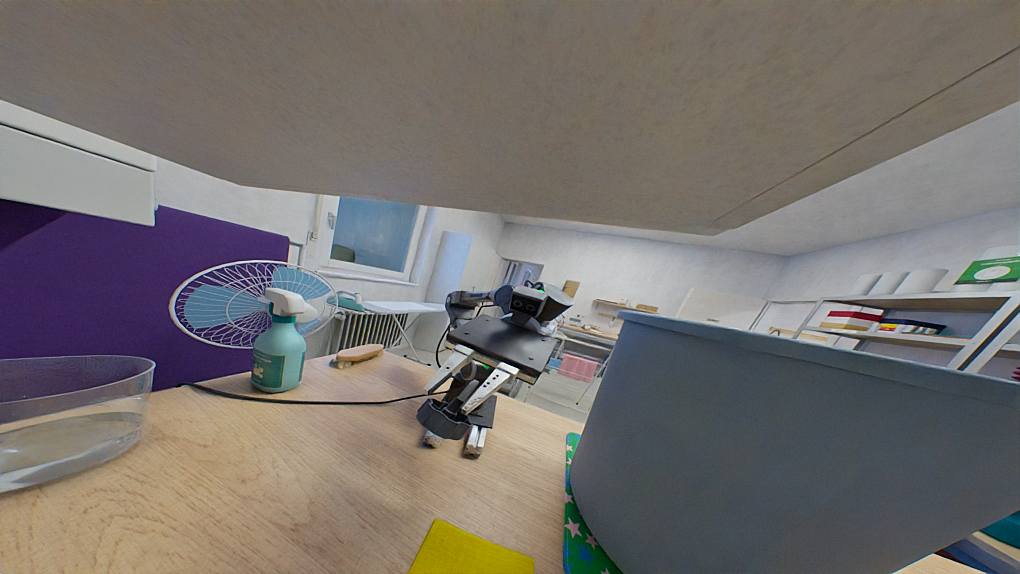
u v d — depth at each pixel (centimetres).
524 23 5.7
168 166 82.8
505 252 393.7
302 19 6.8
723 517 17.5
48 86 14.7
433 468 31.9
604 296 349.0
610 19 5.2
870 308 181.1
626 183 11.5
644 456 22.0
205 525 20.5
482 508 27.7
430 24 6.2
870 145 6.8
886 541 13.9
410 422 40.5
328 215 145.0
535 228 371.8
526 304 25.3
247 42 8.0
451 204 20.8
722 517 17.5
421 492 28.1
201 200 92.4
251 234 84.5
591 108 7.6
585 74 6.6
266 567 18.7
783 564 16.1
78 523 18.9
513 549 24.0
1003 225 137.7
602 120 8.0
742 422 16.6
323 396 42.5
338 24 6.7
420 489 28.4
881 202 156.0
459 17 5.8
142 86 12.3
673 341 21.0
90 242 58.0
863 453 13.3
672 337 21.2
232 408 34.8
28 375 57.6
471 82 7.7
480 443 36.0
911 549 13.9
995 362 121.7
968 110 5.5
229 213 100.7
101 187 36.9
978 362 103.2
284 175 22.8
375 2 5.9
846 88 5.6
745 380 16.5
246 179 27.9
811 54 5.1
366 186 20.7
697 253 304.3
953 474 12.1
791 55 5.2
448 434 15.0
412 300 243.4
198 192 91.0
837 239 214.3
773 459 15.5
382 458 31.7
